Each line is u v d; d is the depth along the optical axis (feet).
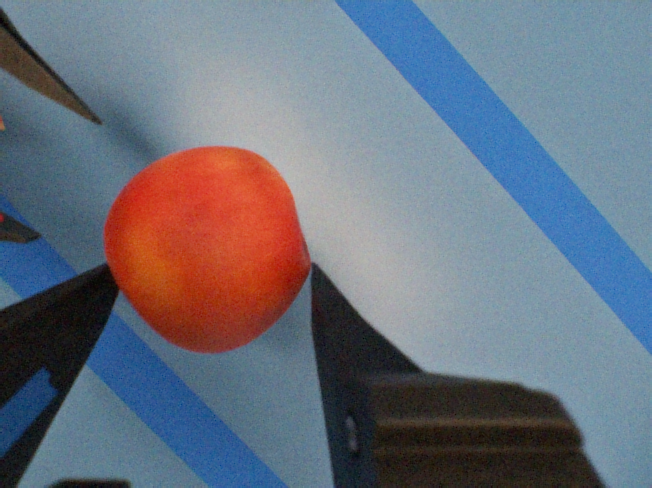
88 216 0.702
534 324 0.738
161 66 0.697
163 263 0.294
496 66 0.718
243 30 0.700
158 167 0.330
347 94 0.710
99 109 0.696
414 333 0.731
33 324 0.299
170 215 0.296
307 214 0.716
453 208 0.725
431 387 0.167
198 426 0.722
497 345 0.737
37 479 0.716
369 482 0.167
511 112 0.721
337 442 0.269
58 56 0.690
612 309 0.742
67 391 0.341
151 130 0.700
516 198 0.727
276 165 0.710
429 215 0.724
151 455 0.722
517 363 0.740
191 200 0.301
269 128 0.708
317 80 0.707
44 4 0.686
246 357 0.721
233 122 0.705
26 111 0.691
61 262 0.703
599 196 0.734
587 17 0.720
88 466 0.718
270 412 0.727
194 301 0.302
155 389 0.717
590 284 0.738
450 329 0.733
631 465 0.756
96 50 0.692
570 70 0.723
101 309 0.380
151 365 0.715
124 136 0.699
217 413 0.723
